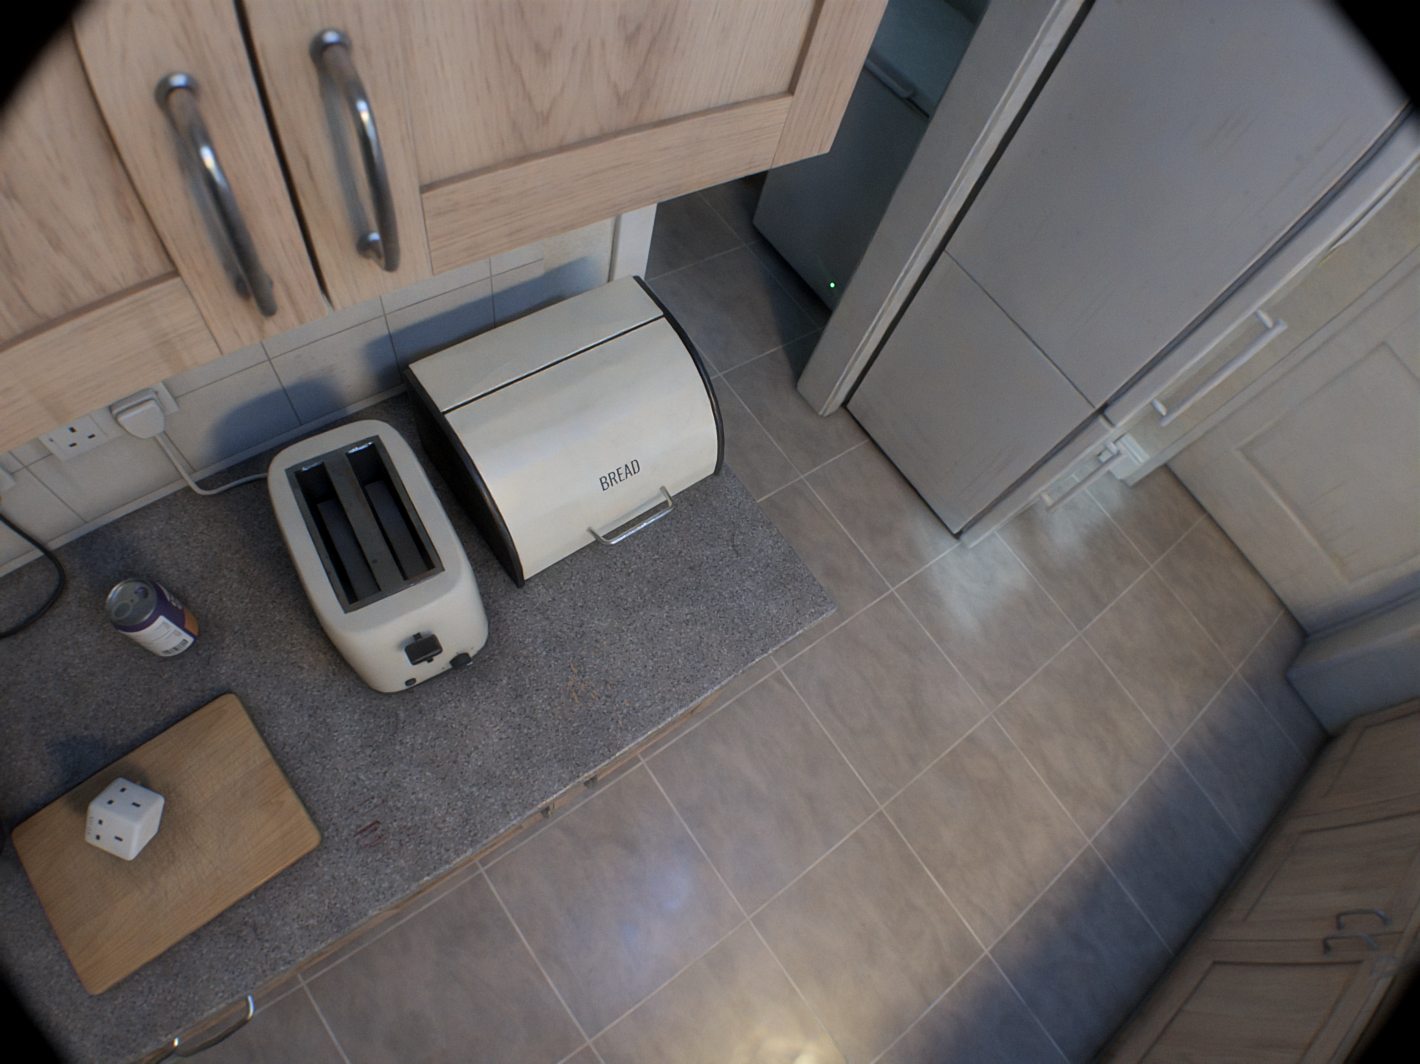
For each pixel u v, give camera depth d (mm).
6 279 302
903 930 1699
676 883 1648
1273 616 2369
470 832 798
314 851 755
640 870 1645
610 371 898
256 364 826
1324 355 1942
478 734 845
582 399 877
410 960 1469
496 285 972
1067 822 1899
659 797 1724
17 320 323
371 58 332
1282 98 1005
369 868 760
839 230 2273
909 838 1799
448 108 391
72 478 773
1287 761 2127
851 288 1937
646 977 1550
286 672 829
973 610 2126
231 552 874
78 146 279
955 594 2137
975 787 1892
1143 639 2208
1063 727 2020
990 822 1858
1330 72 920
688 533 1016
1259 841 1986
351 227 409
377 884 755
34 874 660
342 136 358
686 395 943
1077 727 2029
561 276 1049
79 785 712
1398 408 1827
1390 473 1922
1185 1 1044
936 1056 1585
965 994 1658
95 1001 636
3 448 366
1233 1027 1336
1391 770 1691
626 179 514
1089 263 1441
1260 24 968
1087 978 1725
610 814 1685
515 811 817
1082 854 1867
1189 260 1271
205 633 826
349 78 310
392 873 763
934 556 2180
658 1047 1492
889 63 1818
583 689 892
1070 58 1257
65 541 830
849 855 1753
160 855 703
